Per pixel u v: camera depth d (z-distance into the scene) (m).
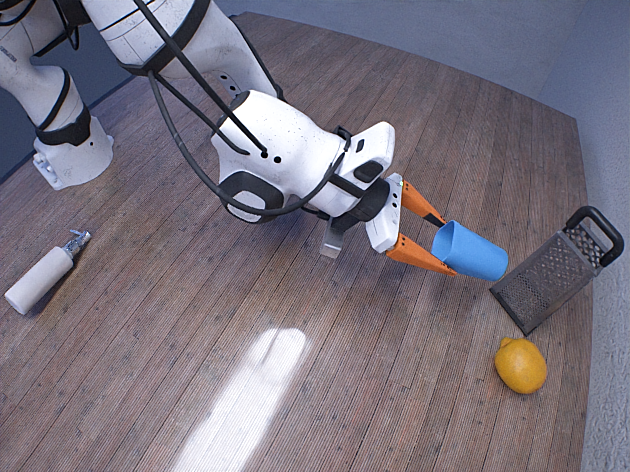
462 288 0.595
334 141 0.385
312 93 0.914
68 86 0.549
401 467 0.424
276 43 1.086
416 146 0.812
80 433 0.411
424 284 0.596
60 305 0.522
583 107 1.102
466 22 1.703
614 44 0.947
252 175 0.396
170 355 0.496
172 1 0.255
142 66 0.278
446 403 0.478
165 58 0.282
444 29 1.792
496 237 0.667
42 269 0.498
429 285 0.595
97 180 0.690
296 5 2.065
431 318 0.559
